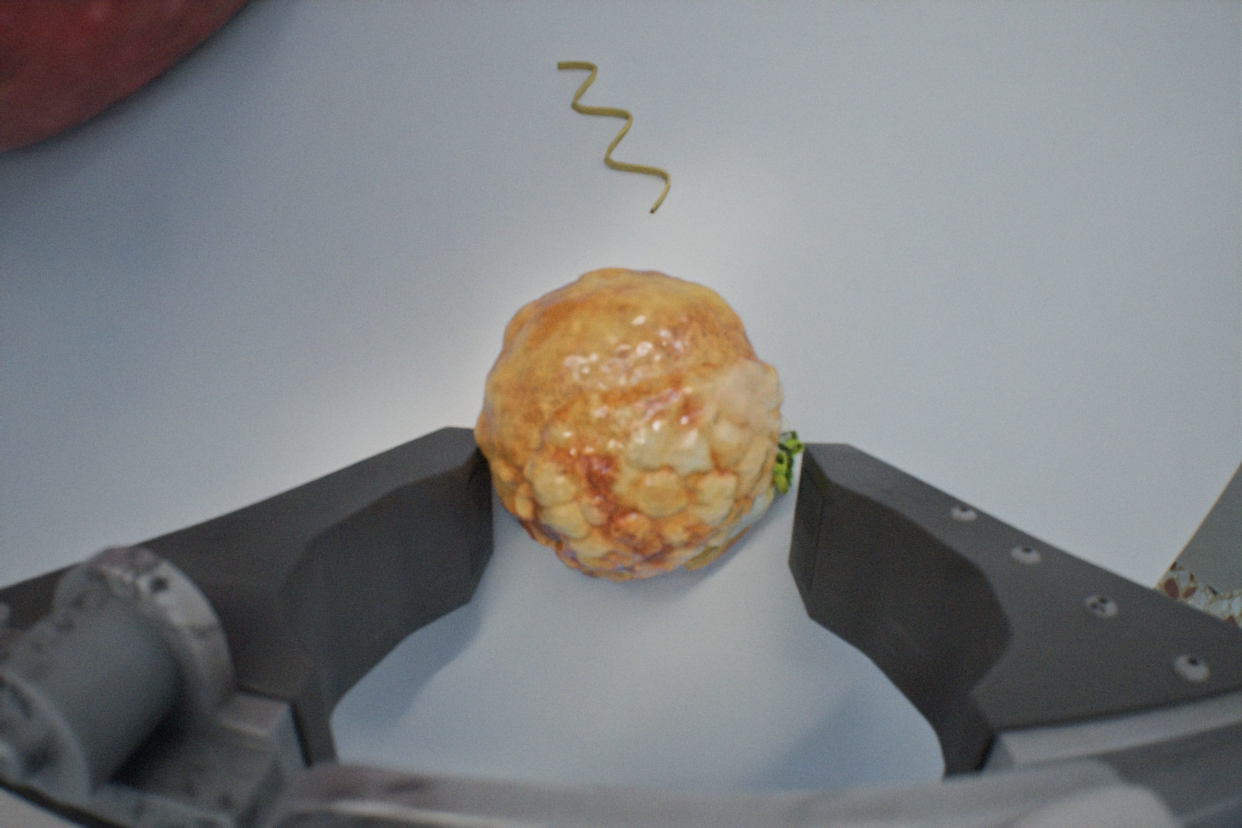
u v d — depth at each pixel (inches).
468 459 4.28
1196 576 29.21
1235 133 6.40
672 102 6.16
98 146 6.06
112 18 4.57
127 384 5.50
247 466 5.36
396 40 6.30
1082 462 5.47
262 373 5.54
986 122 6.22
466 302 5.70
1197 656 2.02
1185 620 2.27
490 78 6.20
